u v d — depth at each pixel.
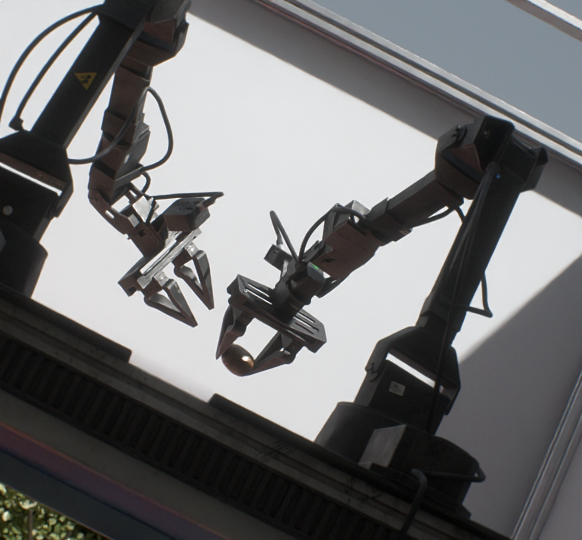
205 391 2.428
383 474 1.247
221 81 2.561
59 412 1.199
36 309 1.234
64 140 1.463
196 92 2.549
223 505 1.245
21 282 1.386
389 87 2.614
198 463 1.210
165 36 1.615
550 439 2.512
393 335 1.463
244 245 2.499
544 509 2.439
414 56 2.593
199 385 2.429
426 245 2.556
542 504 2.450
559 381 2.540
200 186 2.510
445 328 1.477
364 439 1.387
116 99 1.715
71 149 2.486
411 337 1.453
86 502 2.295
